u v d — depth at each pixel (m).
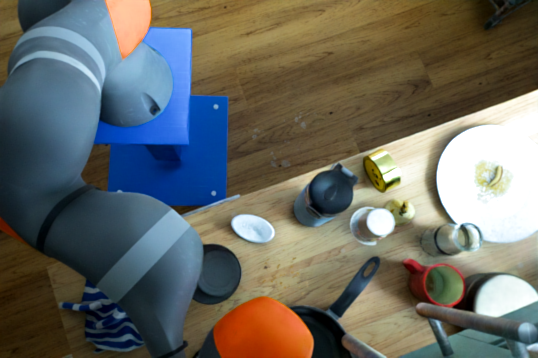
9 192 0.582
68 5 0.801
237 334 0.590
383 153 0.996
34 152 0.555
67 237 0.589
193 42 2.077
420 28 2.132
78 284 0.993
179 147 1.907
